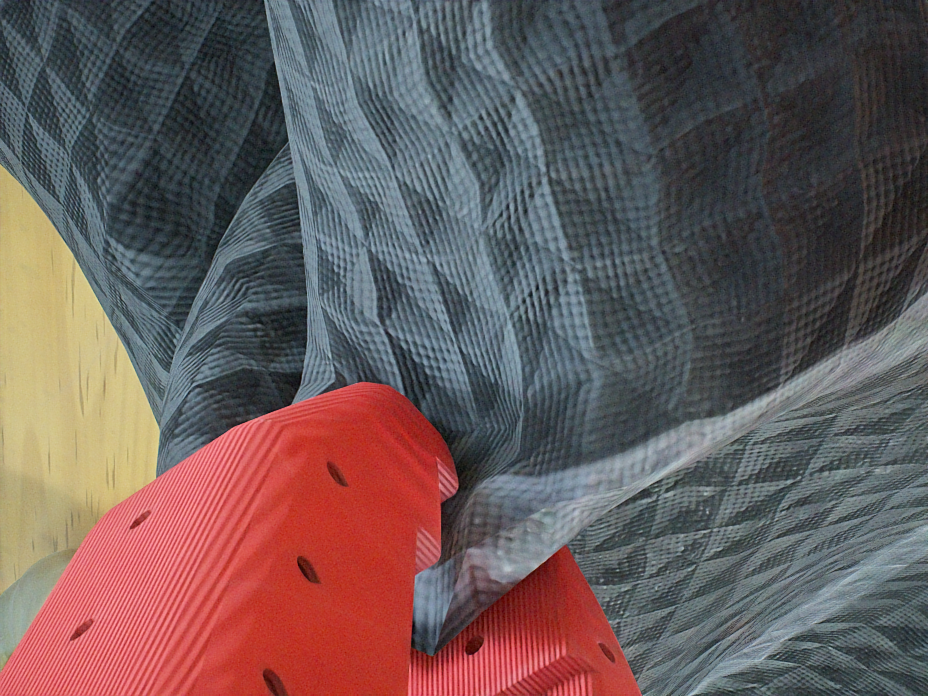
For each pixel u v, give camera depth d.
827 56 0.121
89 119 0.174
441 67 0.124
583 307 0.123
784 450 0.151
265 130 0.174
